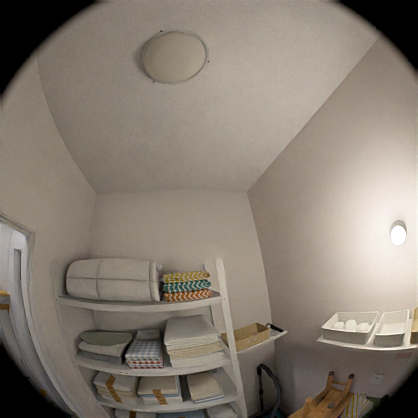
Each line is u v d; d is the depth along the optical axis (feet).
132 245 2.901
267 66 1.062
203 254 3.336
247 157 2.920
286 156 2.685
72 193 1.862
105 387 0.649
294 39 0.563
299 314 2.293
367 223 1.221
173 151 2.444
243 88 1.426
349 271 1.448
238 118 1.949
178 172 3.066
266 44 0.738
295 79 1.187
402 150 0.520
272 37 0.618
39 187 0.907
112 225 2.888
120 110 1.350
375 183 1.049
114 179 2.719
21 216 0.559
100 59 0.503
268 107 1.741
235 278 3.335
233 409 1.057
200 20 0.431
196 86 1.341
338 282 1.607
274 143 2.549
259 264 3.656
